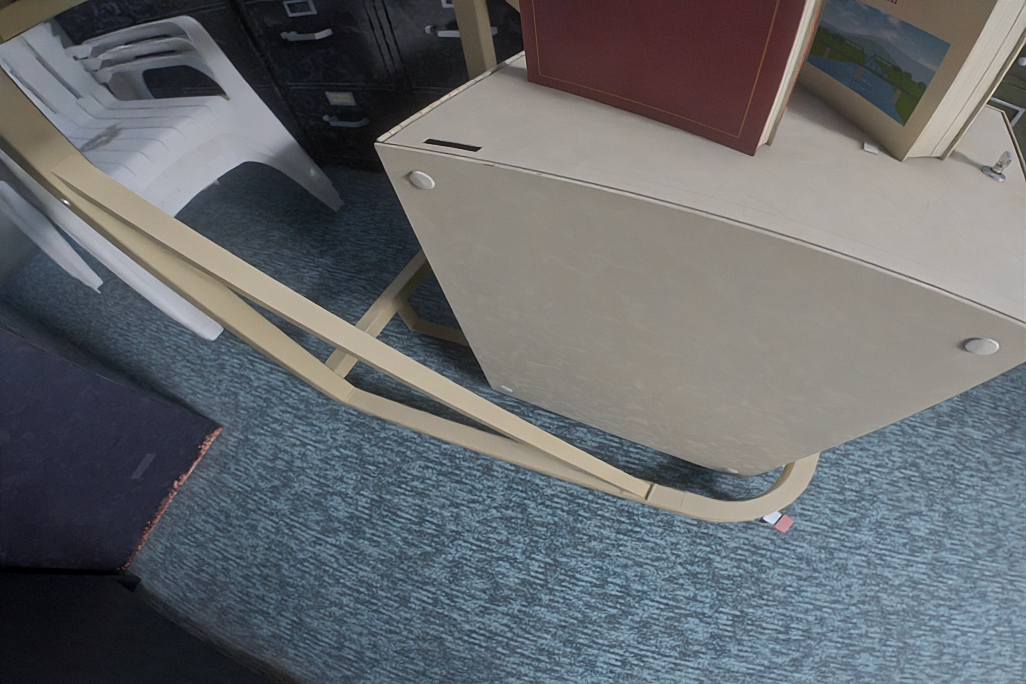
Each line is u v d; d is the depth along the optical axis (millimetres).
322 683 626
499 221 360
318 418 916
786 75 238
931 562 660
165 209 816
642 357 479
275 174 1396
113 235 338
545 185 298
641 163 293
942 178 278
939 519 702
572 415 816
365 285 1096
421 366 463
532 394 797
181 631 611
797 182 277
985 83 214
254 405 941
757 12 199
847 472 778
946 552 665
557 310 463
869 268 236
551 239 354
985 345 234
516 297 475
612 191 278
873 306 261
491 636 673
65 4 173
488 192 330
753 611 661
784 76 237
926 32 208
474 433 759
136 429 709
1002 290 222
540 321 505
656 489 688
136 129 782
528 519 786
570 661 641
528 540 765
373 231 1196
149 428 736
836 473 780
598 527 769
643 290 365
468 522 789
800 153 295
